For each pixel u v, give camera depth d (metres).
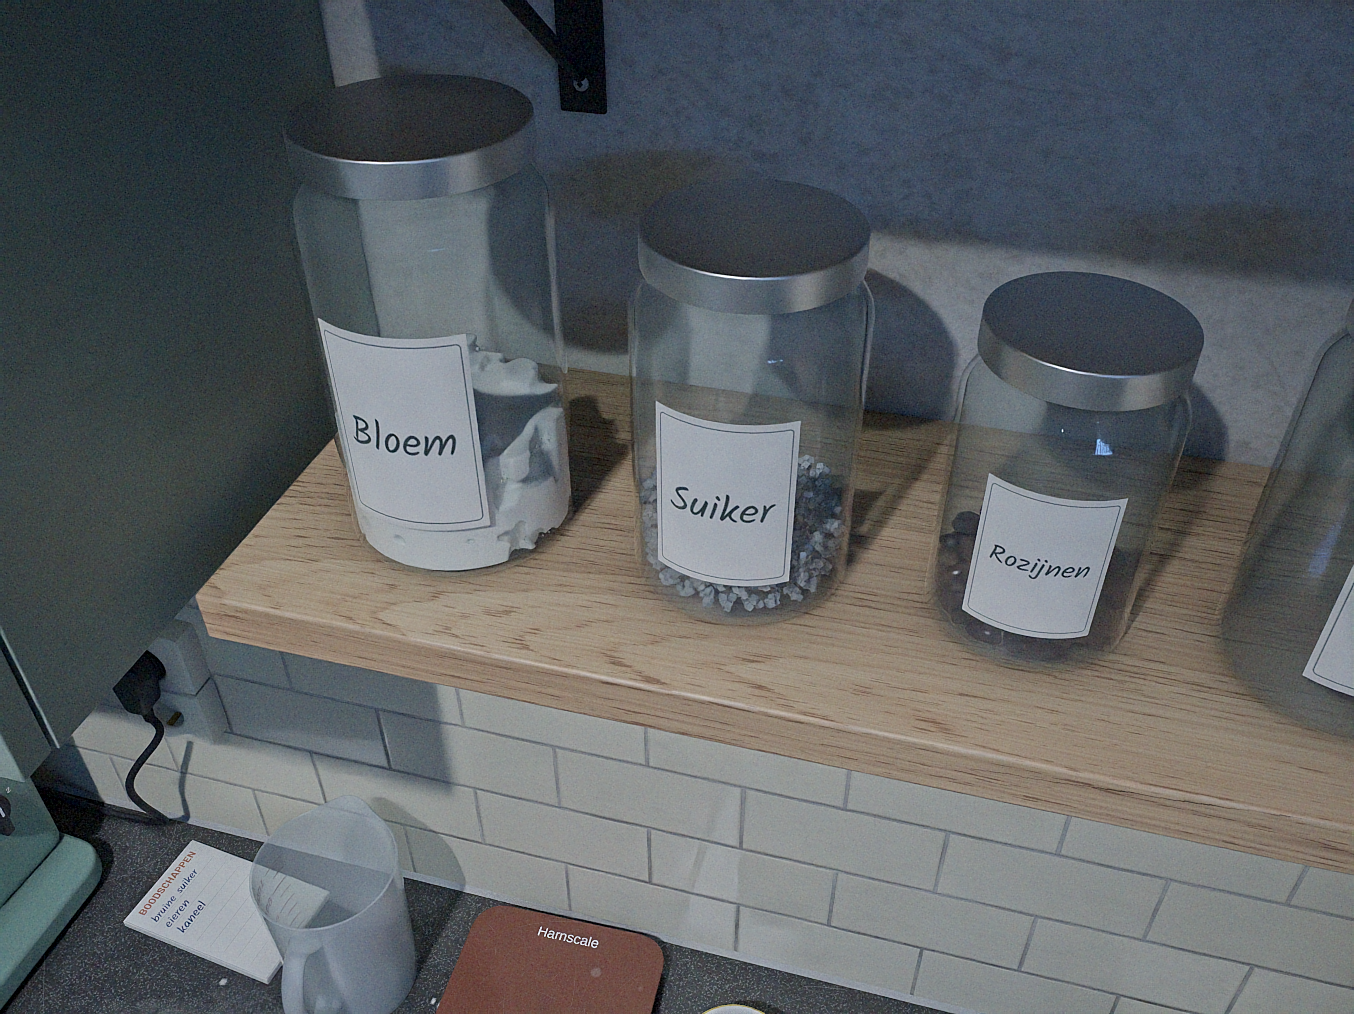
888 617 0.524
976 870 0.859
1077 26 0.512
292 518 0.581
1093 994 0.911
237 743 1.024
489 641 0.513
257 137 0.567
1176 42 0.505
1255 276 0.556
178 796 1.106
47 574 0.477
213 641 0.943
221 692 0.983
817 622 0.521
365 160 0.427
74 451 0.481
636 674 0.497
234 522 0.600
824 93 0.559
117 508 0.512
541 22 0.511
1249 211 0.539
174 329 0.530
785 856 0.911
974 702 0.484
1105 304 0.448
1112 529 0.446
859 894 0.915
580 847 0.978
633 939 1.001
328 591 0.539
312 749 0.998
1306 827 0.439
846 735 0.477
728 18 0.550
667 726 0.503
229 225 0.556
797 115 0.569
